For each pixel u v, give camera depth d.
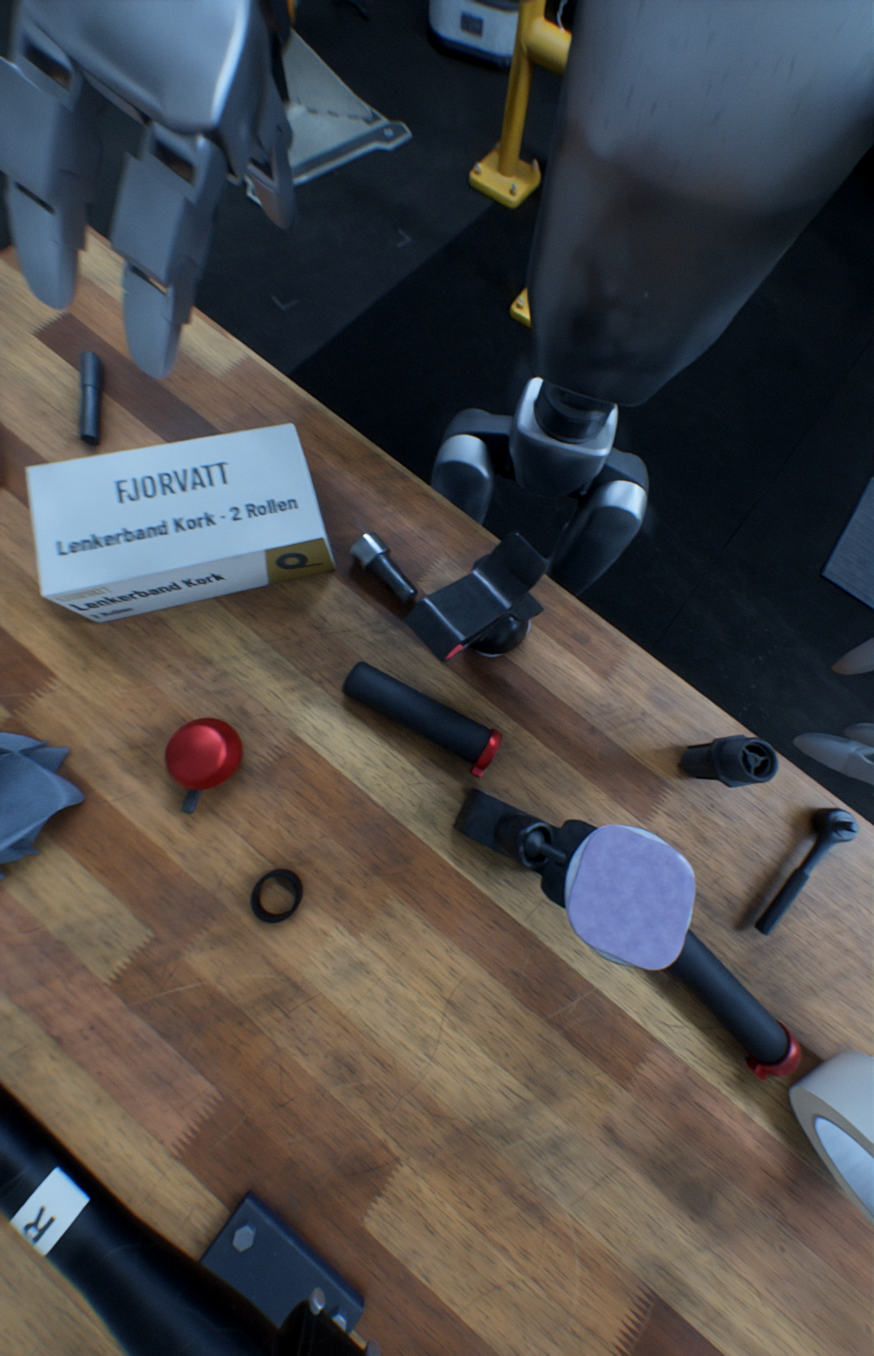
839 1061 0.291
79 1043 0.280
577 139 0.278
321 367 1.435
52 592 0.292
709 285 0.329
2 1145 0.179
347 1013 0.298
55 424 0.382
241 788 0.326
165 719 0.332
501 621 0.346
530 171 1.715
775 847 0.356
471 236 1.648
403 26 1.915
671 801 0.356
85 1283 0.170
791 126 0.246
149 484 0.318
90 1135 0.269
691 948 0.302
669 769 0.362
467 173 1.730
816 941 0.341
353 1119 0.284
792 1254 0.291
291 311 1.478
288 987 0.298
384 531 0.389
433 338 1.511
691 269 0.319
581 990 0.316
